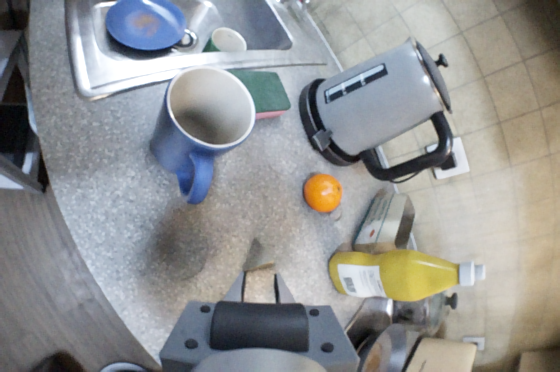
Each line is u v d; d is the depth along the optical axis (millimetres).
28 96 199
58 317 569
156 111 232
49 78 155
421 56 236
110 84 199
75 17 173
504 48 253
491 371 428
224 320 89
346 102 323
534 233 305
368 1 399
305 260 313
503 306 389
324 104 351
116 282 168
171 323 187
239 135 200
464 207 432
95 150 183
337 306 330
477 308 457
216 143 251
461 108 368
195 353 77
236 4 475
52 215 679
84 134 177
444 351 397
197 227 234
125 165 200
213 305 119
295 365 66
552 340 243
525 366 277
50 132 153
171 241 213
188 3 470
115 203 186
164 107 149
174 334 87
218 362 66
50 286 592
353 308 352
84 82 180
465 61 323
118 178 193
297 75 407
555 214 256
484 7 243
